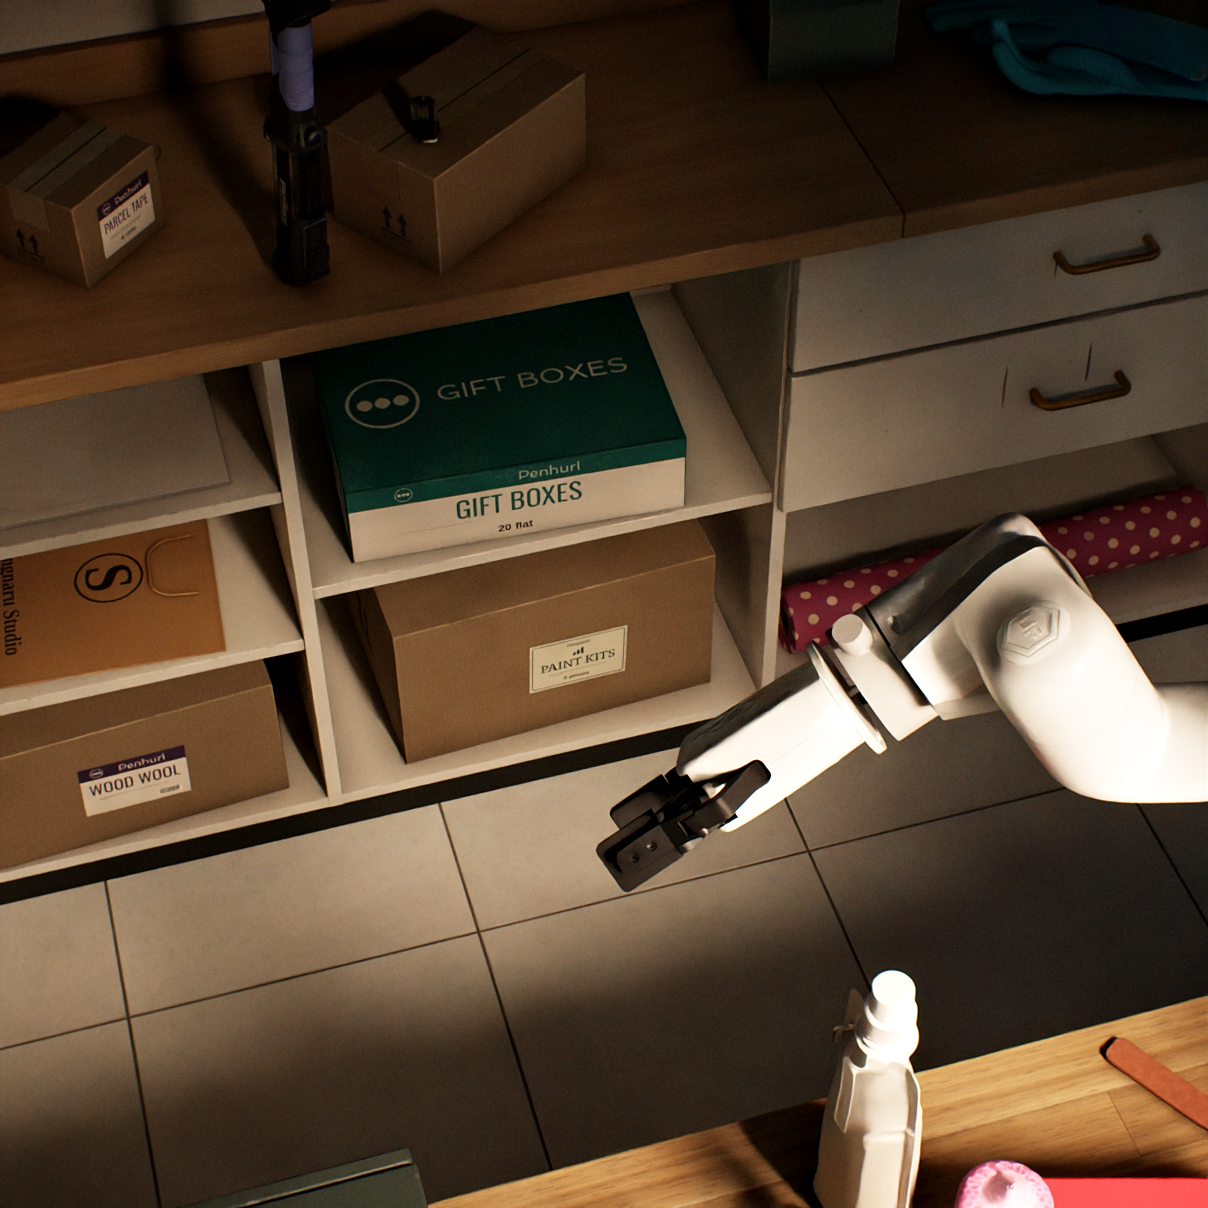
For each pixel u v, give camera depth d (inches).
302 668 109.10
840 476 103.96
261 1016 106.98
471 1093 103.93
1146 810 115.23
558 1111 103.23
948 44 101.33
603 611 109.27
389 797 114.45
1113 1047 63.21
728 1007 107.10
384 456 100.35
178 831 109.47
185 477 96.40
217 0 97.80
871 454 103.51
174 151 96.02
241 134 96.86
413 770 112.04
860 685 48.75
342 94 98.95
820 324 96.83
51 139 89.87
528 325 106.73
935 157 95.22
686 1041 105.79
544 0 101.51
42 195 87.20
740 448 106.91
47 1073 104.88
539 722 113.49
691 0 103.77
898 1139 55.45
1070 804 115.54
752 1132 61.77
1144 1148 61.32
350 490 98.82
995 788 116.34
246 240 91.58
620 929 110.32
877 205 92.88
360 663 117.13
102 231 88.70
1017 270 97.95
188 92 99.16
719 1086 104.08
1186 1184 53.78
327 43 99.85
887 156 95.30
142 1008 107.36
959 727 119.26
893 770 117.24
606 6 102.67
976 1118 62.02
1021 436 105.62
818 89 98.89
